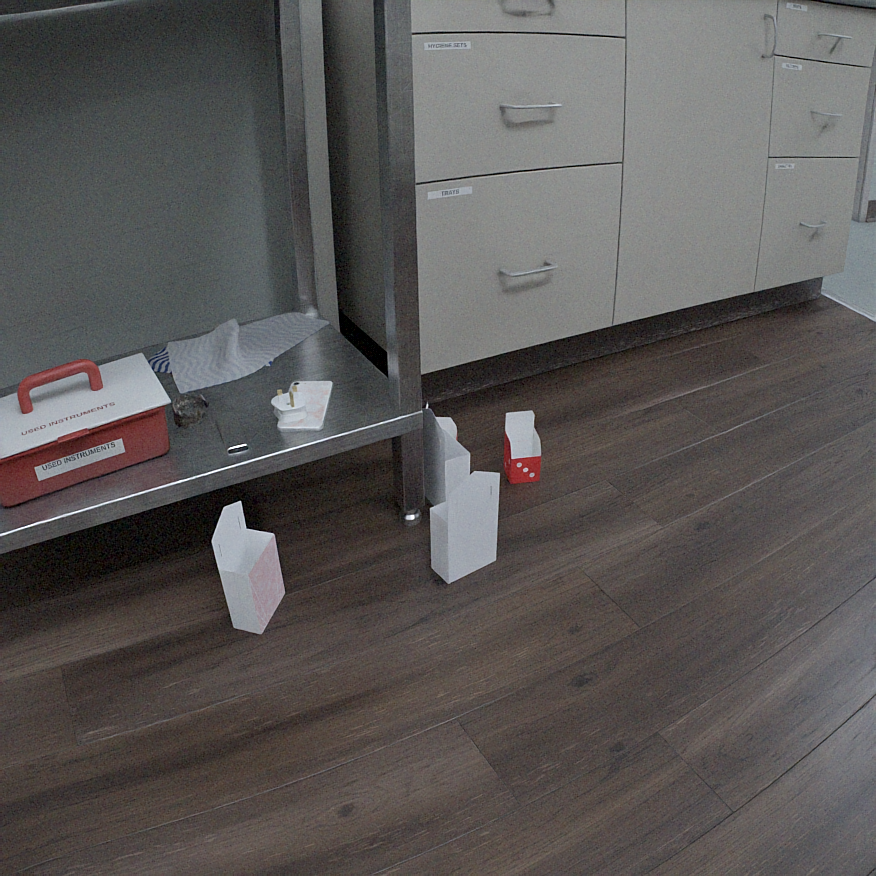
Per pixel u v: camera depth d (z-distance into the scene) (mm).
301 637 1002
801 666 908
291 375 1209
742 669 917
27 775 774
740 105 1457
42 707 868
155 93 1166
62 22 1023
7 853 684
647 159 1407
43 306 1242
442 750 842
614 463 1338
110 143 1170
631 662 947
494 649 980
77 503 924
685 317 1777
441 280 1317
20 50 1012
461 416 1484
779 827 704
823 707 842
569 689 915
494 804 774
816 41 1479
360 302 1534
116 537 1179
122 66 1112
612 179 1389
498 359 1556
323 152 1372
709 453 1356
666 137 1403
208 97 1217
